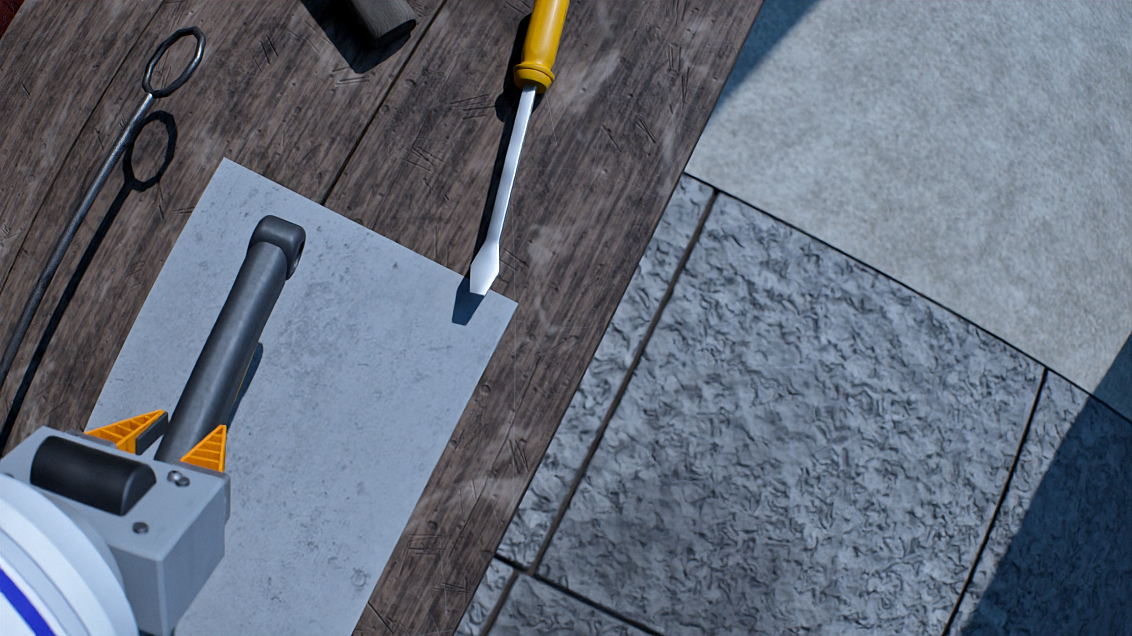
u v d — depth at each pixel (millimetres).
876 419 1288
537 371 500
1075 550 1242
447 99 531
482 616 1239
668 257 1337
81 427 494
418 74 534
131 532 263
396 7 519
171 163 526
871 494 1267
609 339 1314
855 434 1284
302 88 534
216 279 506
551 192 519
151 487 292
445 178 521
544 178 521
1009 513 1258
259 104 532
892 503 1264
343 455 486
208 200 515
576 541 1258
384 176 522
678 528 1259
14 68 545
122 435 351
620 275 510
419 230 515
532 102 513
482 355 497
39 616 186
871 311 1320
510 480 488
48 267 457
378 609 475
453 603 475
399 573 479
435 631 472
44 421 494
